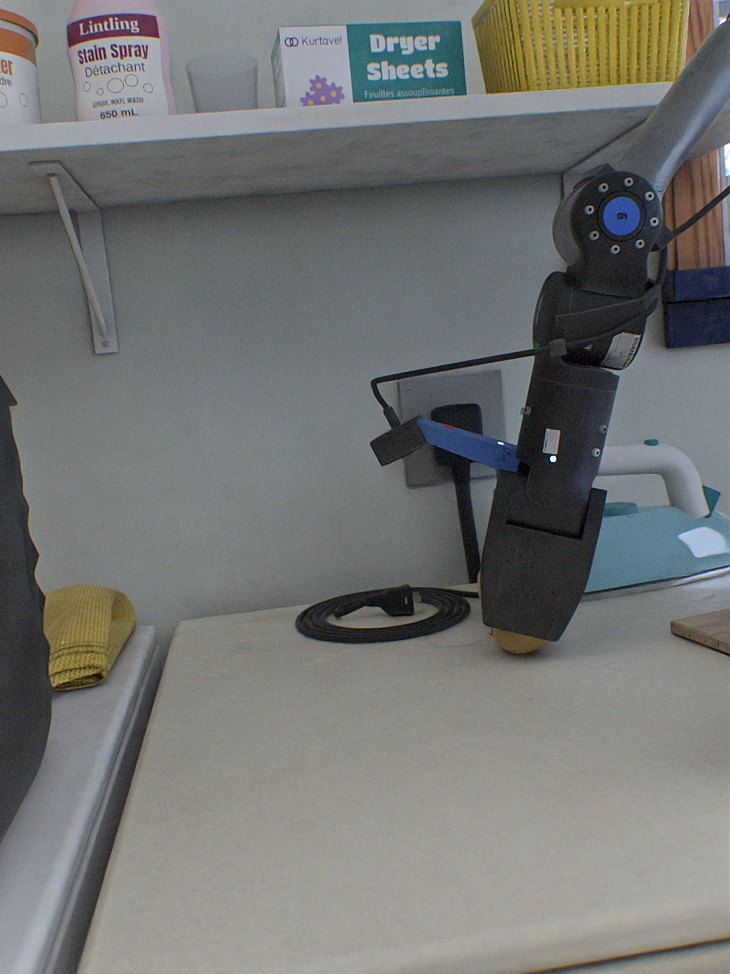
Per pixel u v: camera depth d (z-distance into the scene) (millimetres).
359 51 841
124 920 441
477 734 617
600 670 715
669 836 468
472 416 1018
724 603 858
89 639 795
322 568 1052
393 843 488
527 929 406
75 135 724
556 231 705
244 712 700
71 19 805
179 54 971
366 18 990
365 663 787
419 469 1047
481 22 883
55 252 978
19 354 985
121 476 1013
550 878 441
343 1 985
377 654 808
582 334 670
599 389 680
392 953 399
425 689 711
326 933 416
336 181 960
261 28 978
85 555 1018
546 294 684
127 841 518
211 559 1035
